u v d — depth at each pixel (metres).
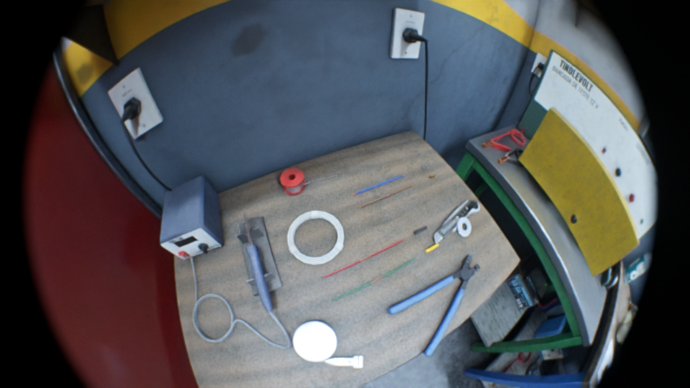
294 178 0.450
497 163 0.509
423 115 0.573
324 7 0.244
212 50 0.224
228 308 0.293
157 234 0.344
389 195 0.437
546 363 0.404
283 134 0.431
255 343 0.259
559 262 0.298
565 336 0.219
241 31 0.224
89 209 0.137
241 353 0.244
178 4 0.127
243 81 0.298
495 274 0.313
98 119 0.152
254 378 0.218
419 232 0.380
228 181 0.454
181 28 0.163
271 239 0.381
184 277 0.318
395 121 0.547
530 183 0.460
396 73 0.416
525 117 0.591
